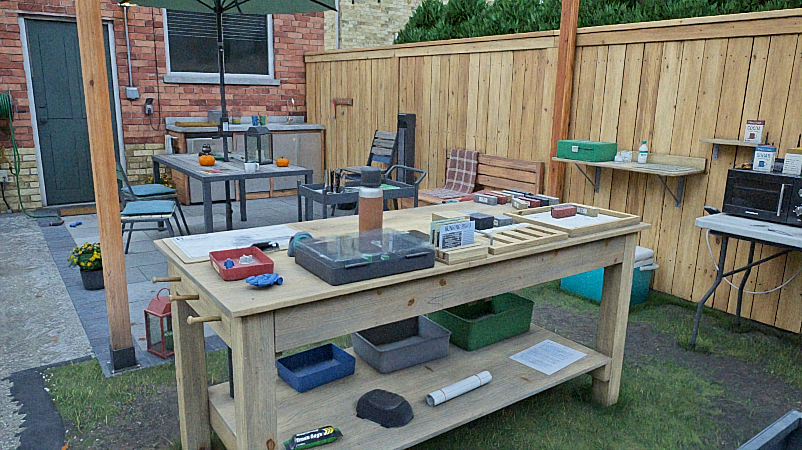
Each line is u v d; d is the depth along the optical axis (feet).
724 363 10.011
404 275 5.581
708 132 11.916
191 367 6.815
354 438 6.283
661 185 12.896
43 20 20.284
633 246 8.074
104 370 9.340
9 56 19.687
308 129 24.660
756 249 11.427
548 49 14.906
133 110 22.285
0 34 19.425
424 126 19.569
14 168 20.417
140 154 22.743
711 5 14.628
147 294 12.779
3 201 20.414
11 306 11.925
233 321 4.950
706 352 10.441
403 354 7.813
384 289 5.606
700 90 11.947
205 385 6.965
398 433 6.391
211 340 10.527
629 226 7.860
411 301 5.843
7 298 12.368
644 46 12.854
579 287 13.202
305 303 5.111
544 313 12.131
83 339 10.464
